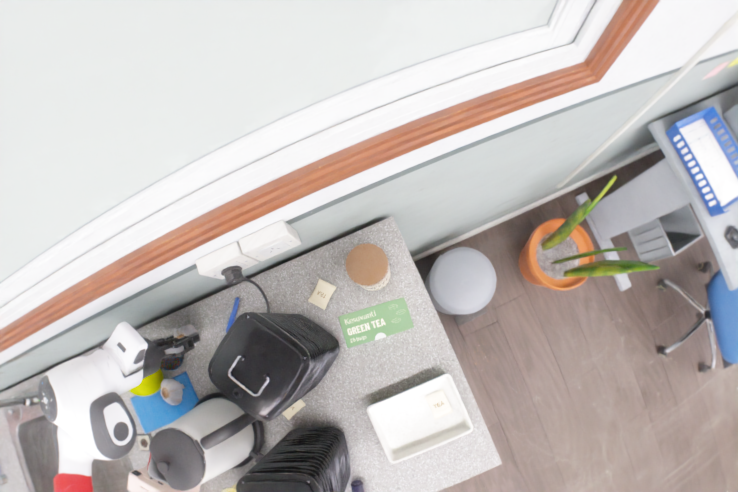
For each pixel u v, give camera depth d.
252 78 0.309
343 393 0.730
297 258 0.795
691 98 0.927
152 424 0.742
